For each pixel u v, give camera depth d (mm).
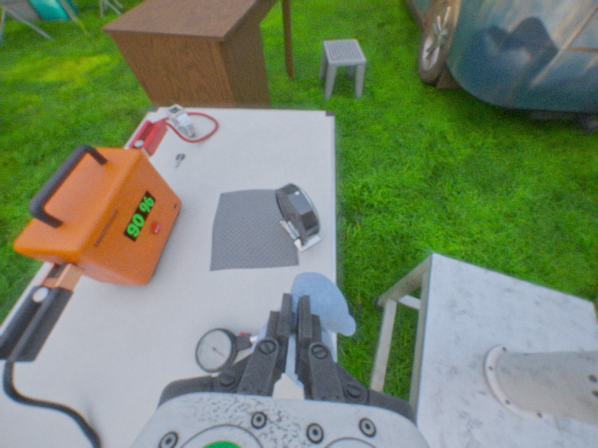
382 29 2619
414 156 1560
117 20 988
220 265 450
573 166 1476
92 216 314
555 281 1093
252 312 404
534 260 1153
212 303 414
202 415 75
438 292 542
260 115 706
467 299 533
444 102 1863
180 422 73
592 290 1047
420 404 434
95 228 311
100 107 1868
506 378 422
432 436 409
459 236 1221
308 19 2836
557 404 340
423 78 1984
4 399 344
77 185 343
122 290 429
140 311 409
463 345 484
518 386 398
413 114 1821
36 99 2014
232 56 1019
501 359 450
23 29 2922
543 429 411
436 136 1676
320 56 2343
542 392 358
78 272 323
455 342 487
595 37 1025
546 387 351
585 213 1273
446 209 1324
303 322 129
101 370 362
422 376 457
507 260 1151
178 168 593
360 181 1430
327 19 2841
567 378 324
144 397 343
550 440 403
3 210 1346
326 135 650
